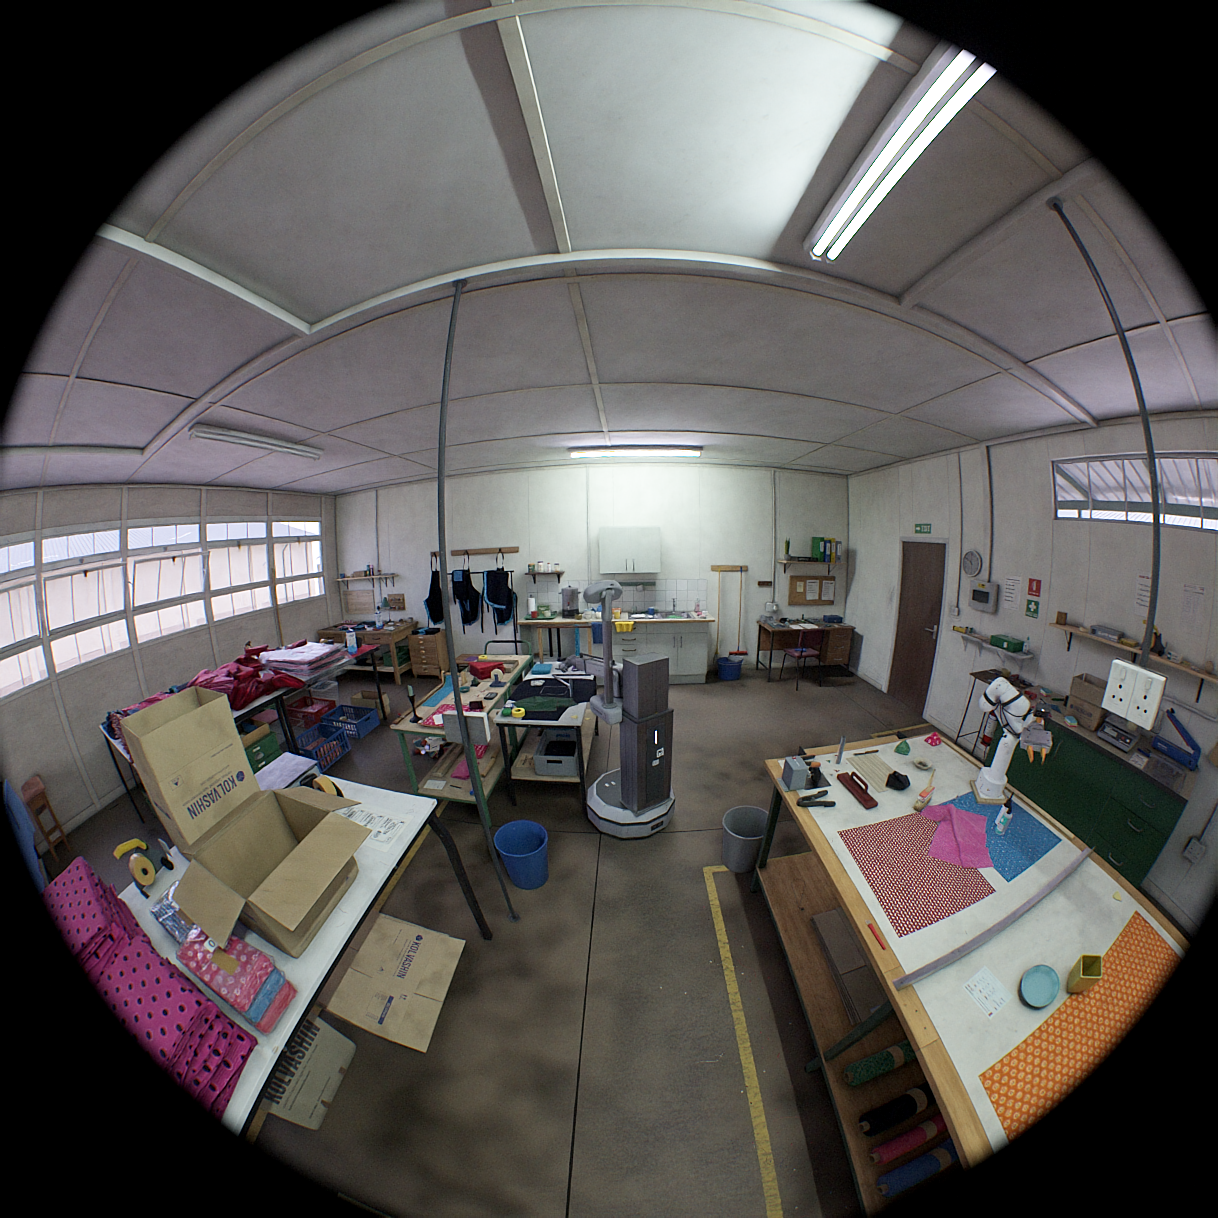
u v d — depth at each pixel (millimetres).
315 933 502
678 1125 419
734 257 950
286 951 388
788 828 2170
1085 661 1338
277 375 1216
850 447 3438
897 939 567
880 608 4380
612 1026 922
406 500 5049
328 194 348
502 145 408
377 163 324
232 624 2990
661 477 5014
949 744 1424
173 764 469
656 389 2403
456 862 1227
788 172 488
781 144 384
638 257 960
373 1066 450
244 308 609
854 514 4902
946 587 3092
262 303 635
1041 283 395
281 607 3917
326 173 265
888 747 1537
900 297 928
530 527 5142
